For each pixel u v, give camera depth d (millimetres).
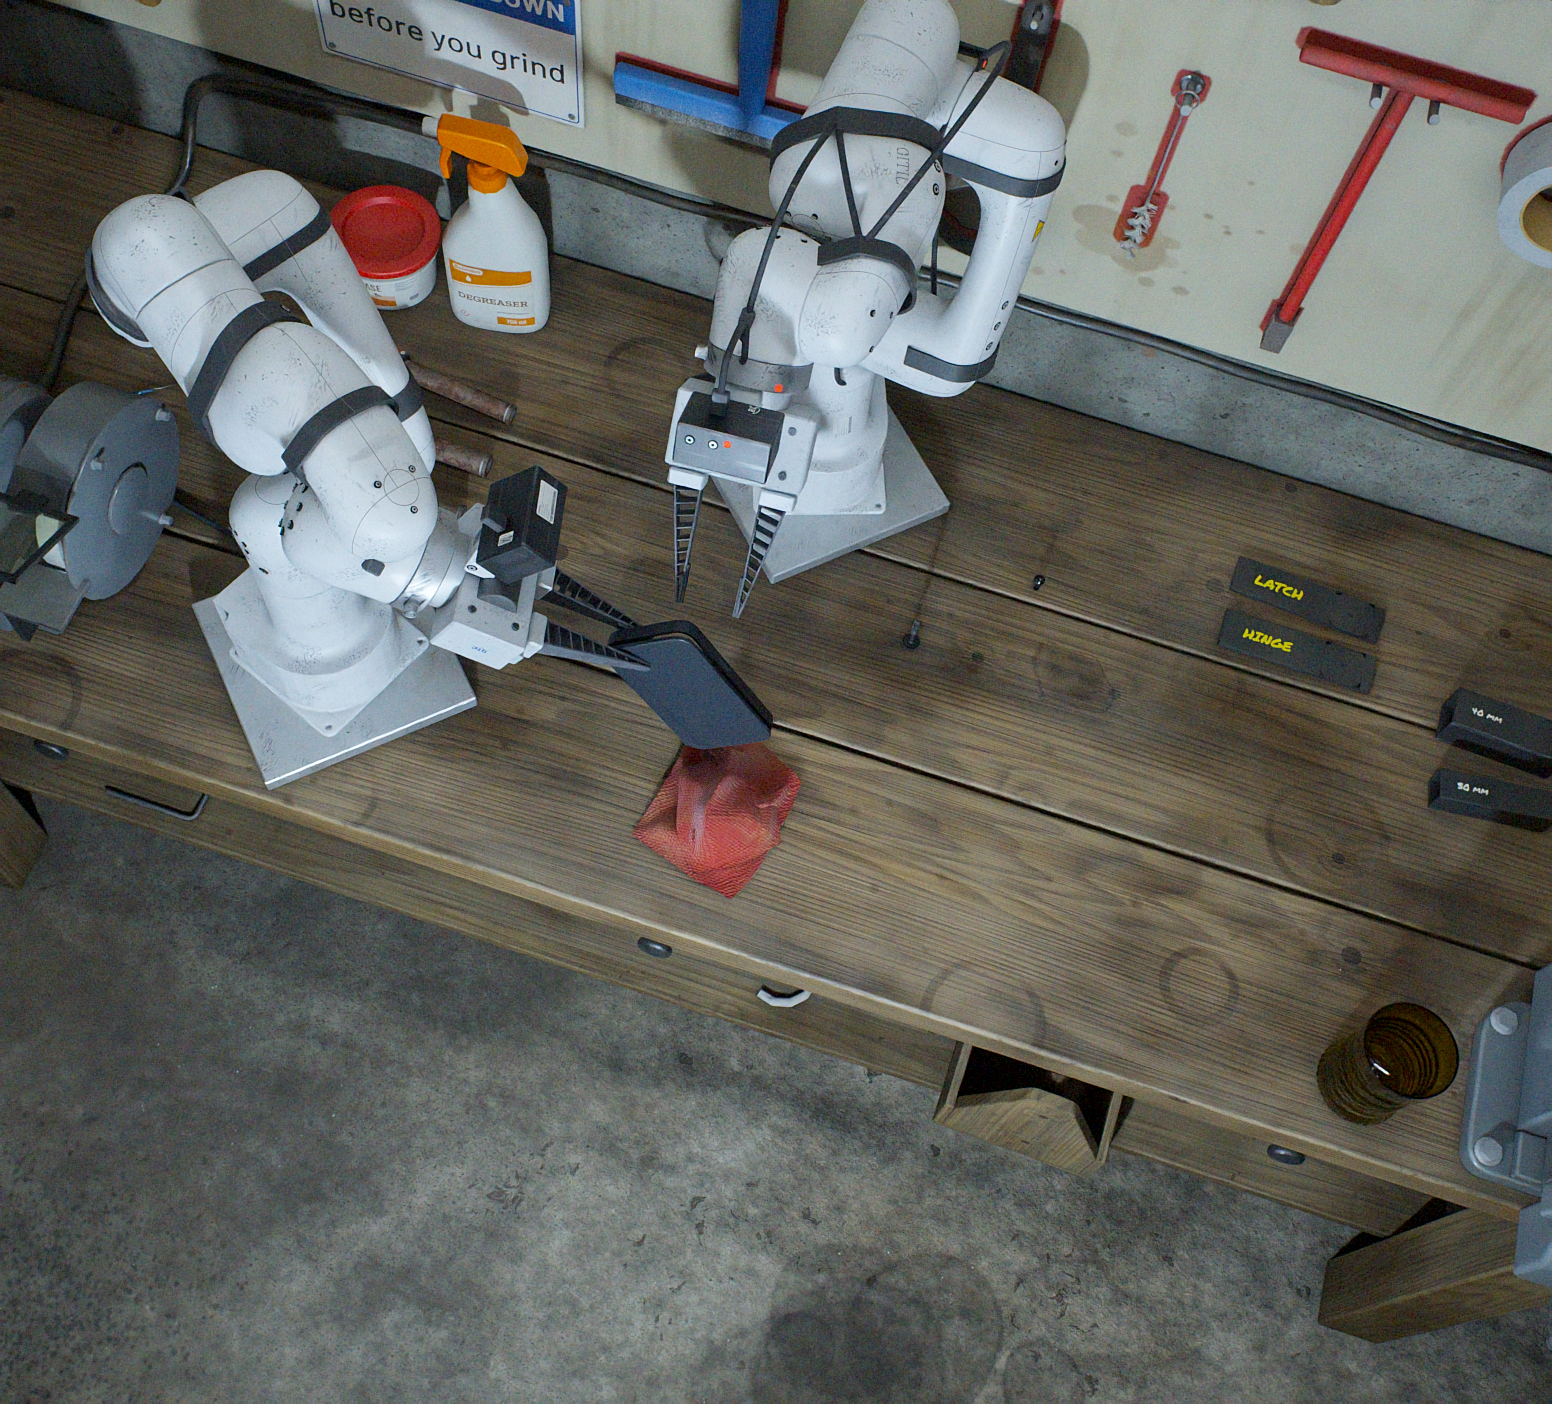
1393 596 1725
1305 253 1484
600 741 1583
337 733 1546
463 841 1529
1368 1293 2129
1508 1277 1803
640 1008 2386
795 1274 2249
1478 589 1737
